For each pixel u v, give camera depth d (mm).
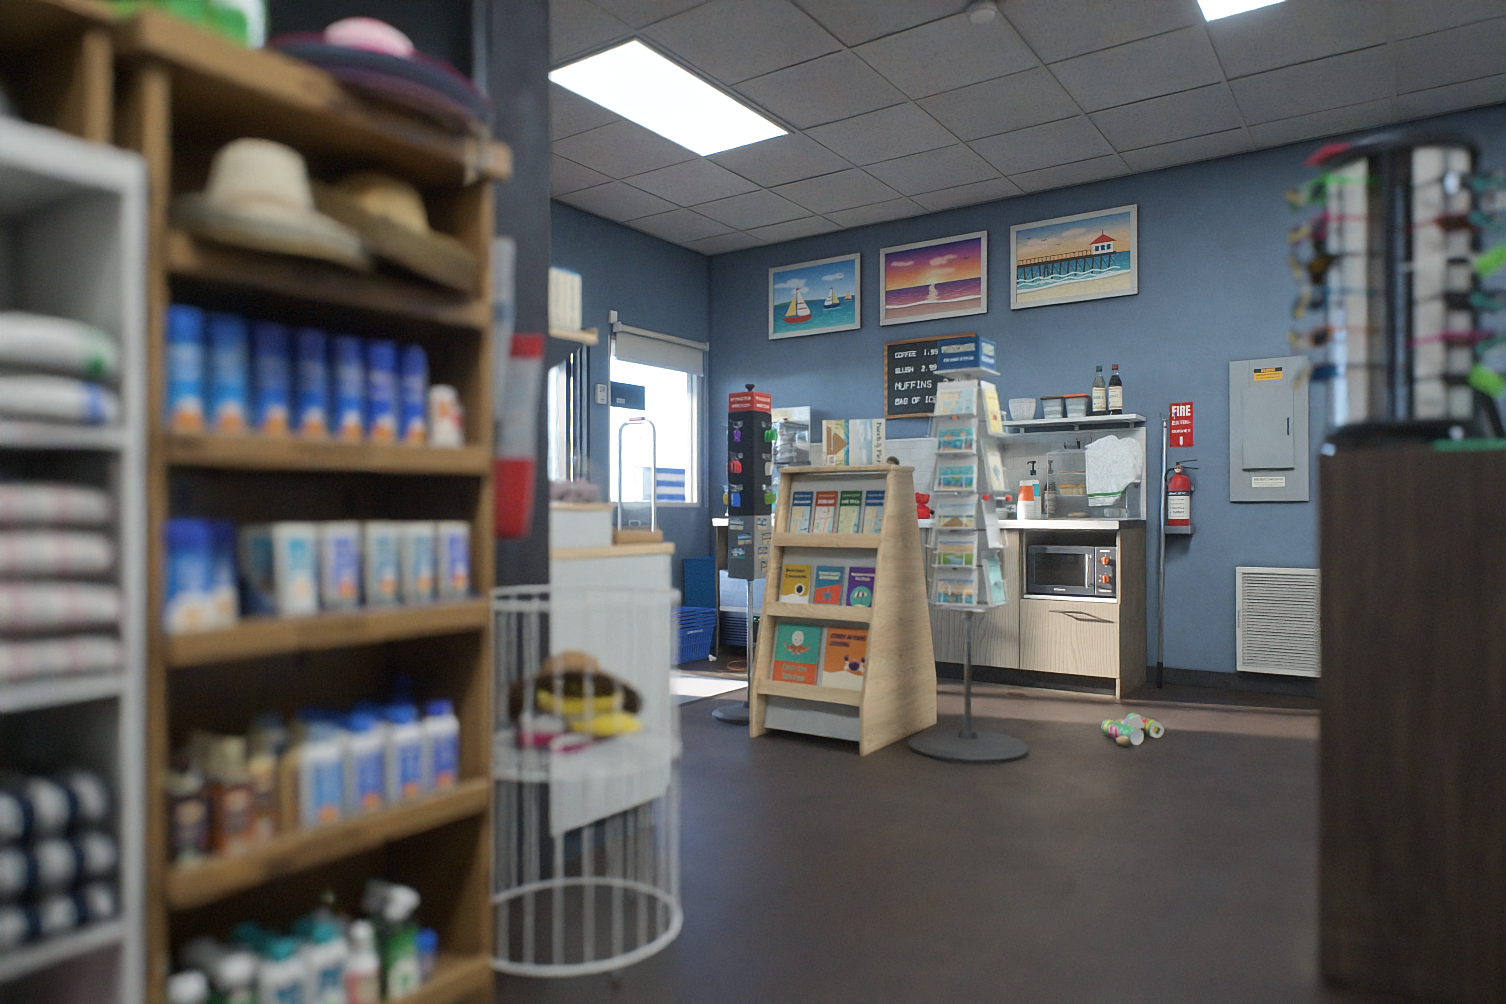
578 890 2396
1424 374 2013
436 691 1873
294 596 1501
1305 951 2060
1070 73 4144
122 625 1304
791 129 4730
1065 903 2313
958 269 5938
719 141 4875
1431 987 1840
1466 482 1812
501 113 2342
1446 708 1829
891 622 3912
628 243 6350
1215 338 5123
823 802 3117
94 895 1262
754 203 5893
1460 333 1932
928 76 4164
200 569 1378
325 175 1794
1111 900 2330
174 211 1372
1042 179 5473
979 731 3974
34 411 1198
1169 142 4911
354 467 1644
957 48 3913
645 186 5578
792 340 6656
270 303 1574
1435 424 1993
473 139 1742
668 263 6691
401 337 1883
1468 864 1808
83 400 1239
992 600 3708
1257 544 5005
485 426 1796
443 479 1863
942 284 5998
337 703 1884
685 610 6349
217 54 1369
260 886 1757
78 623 1238
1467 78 4193
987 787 3284
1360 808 1907
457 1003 1743
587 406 6023
